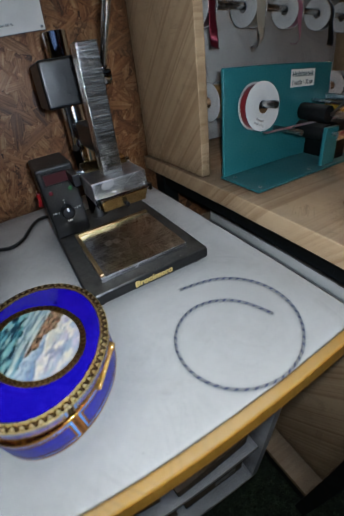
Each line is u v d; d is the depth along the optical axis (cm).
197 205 84.1
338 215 35.5
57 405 18.8
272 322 29.0
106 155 31.8
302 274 48.2
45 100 33.6
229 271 36.4
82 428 21.3
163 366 26.2
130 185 33.4
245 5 48.0
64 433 19.9
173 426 21.6
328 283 43.8
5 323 23.4
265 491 79.0
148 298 33.9
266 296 32.1
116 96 57.5
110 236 41.0
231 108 42.5
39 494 18.1
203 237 43.7
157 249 36.9
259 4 46.4
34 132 52.8
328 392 53.7
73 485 18.6
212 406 22.6
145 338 29.1
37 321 24.1
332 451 59.2
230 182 47.7
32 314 24.6
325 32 75.2
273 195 42.0
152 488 18.2
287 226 36.4
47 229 51.8
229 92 40.9
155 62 48.7
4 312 24.4
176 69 44.5
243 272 36.0
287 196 41.3
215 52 62.3
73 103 34.7
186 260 36.8
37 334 23.0
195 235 44.4
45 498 17.9
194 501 69.8
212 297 32.9
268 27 65.6
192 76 41.9
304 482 67.9
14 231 52.9
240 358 26.0
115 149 32.0
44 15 43.8
